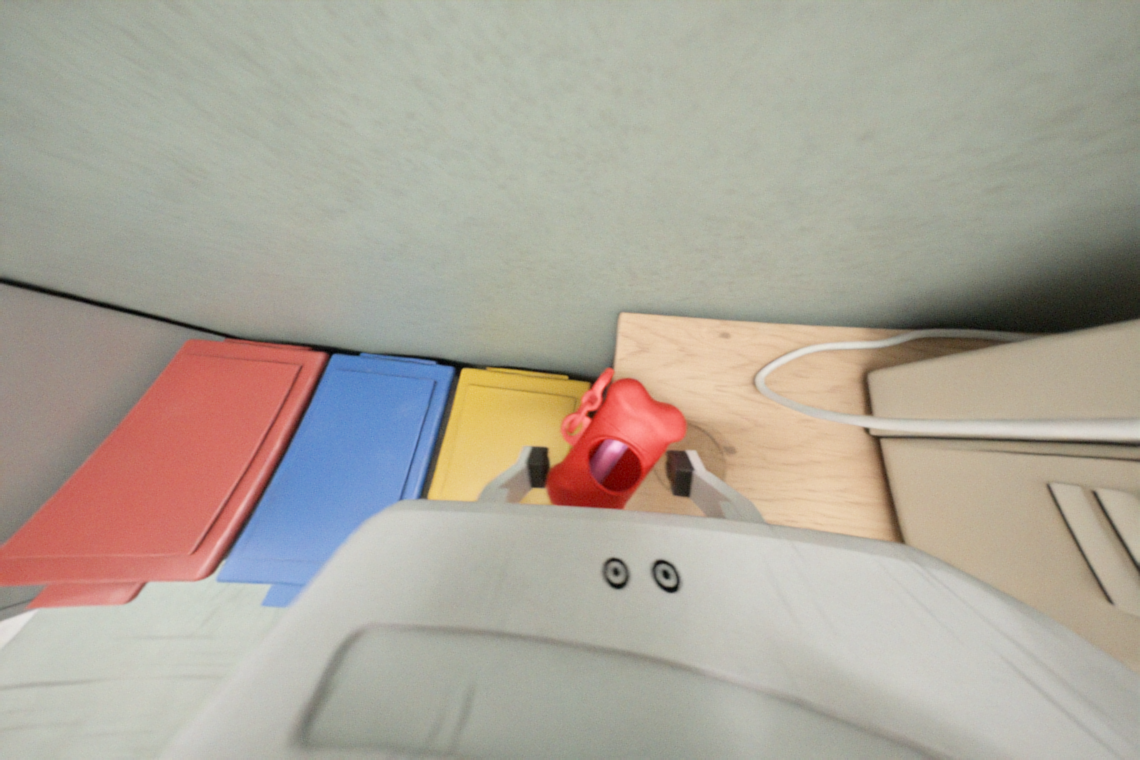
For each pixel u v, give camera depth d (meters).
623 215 0.155
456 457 0.428
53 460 0.483
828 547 0.085
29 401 0.464
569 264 0.204
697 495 0.127
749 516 0.102
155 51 0.131
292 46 0.115
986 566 0.149
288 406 0.486
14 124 0.187
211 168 0.179
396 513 0.107
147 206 0.229
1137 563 0.124
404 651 0.073
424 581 0.084
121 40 0.132
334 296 0.330
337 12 0.104
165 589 0.900
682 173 0.130
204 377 0.508
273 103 0.135
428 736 0.062
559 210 0.158
